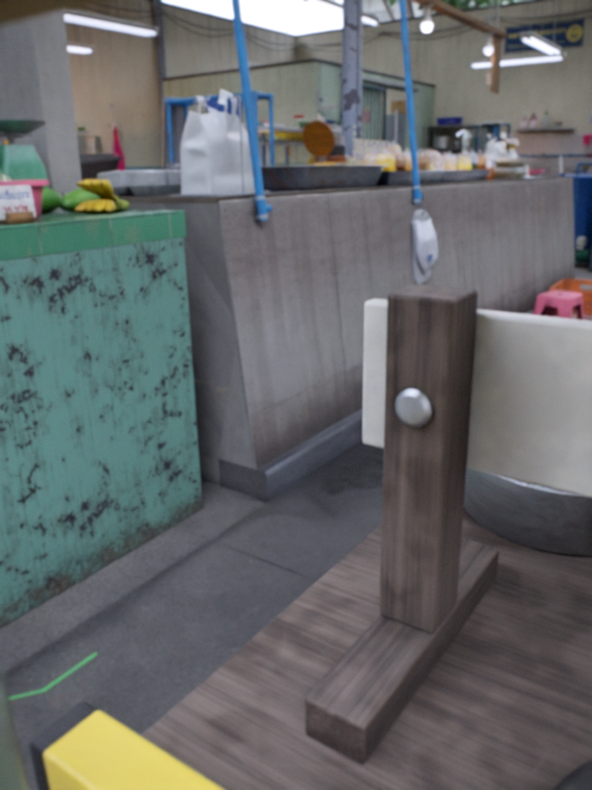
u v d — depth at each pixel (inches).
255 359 81.91
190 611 62.83
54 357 60.69
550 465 10.72
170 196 79.96
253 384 81.84
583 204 275.69
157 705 51.63
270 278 83.50
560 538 15.21
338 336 97.11
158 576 68.41
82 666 55.89
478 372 11.00
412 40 403.04
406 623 11.88
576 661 12.02
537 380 10.47
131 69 341.74
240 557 71.57
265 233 82.24
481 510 16.53
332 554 71.80
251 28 410.07
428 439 10.61
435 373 10.23
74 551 66.30
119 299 65.79
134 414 69.97
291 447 89.10
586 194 274.39
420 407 10.38
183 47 367.84
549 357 10.27
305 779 9.78
